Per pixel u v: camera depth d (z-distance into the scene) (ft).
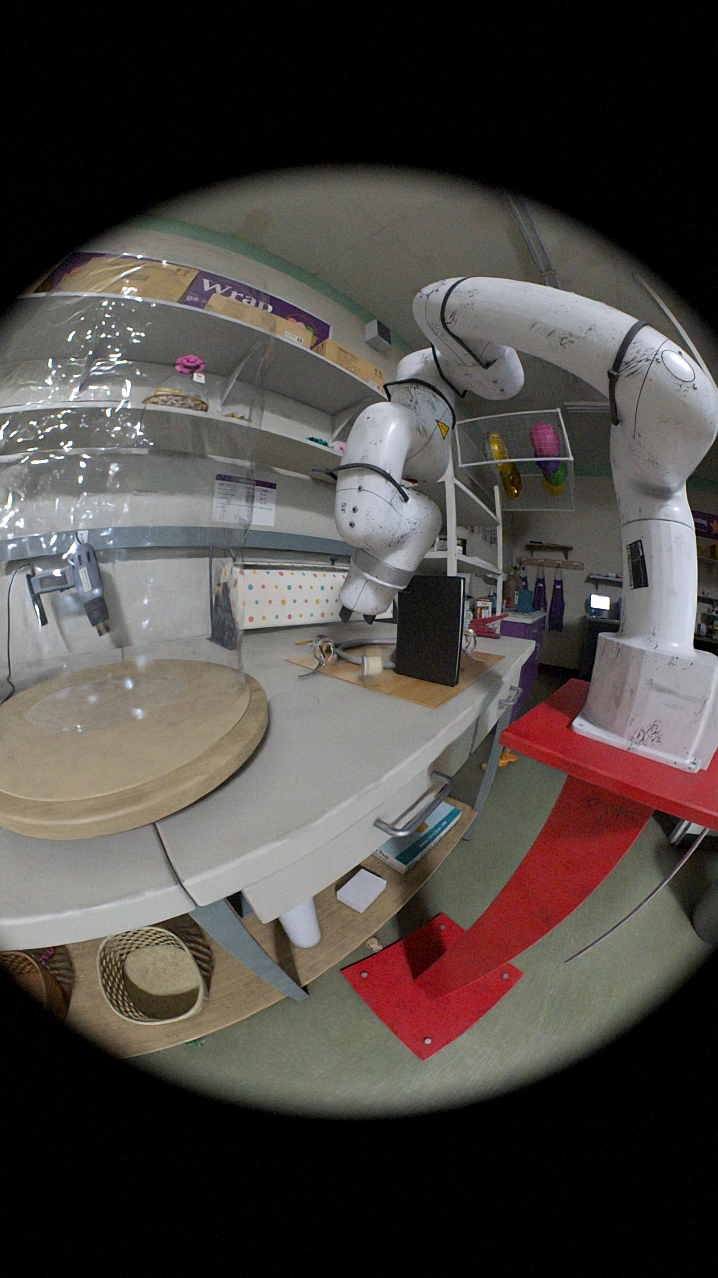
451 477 3.219
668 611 0.344
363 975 1.206
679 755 0.263
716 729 0.189
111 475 1.582
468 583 7.215
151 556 2.120
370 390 2.612
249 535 2.699
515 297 0.168
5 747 0.244
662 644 0.362
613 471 0.441
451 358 0.529
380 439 0.700
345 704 1.104
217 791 0.541
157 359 1.308
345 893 1.803
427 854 2.394
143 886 0.233
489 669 1.549
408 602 1.374
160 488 2.009
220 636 2.259
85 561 1.354
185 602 2.472
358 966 1.332
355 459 0.766
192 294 1.031
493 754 2.837
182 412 1.346
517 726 0.619
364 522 0.807
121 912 0.174
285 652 1.960
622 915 0.869
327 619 2.727
